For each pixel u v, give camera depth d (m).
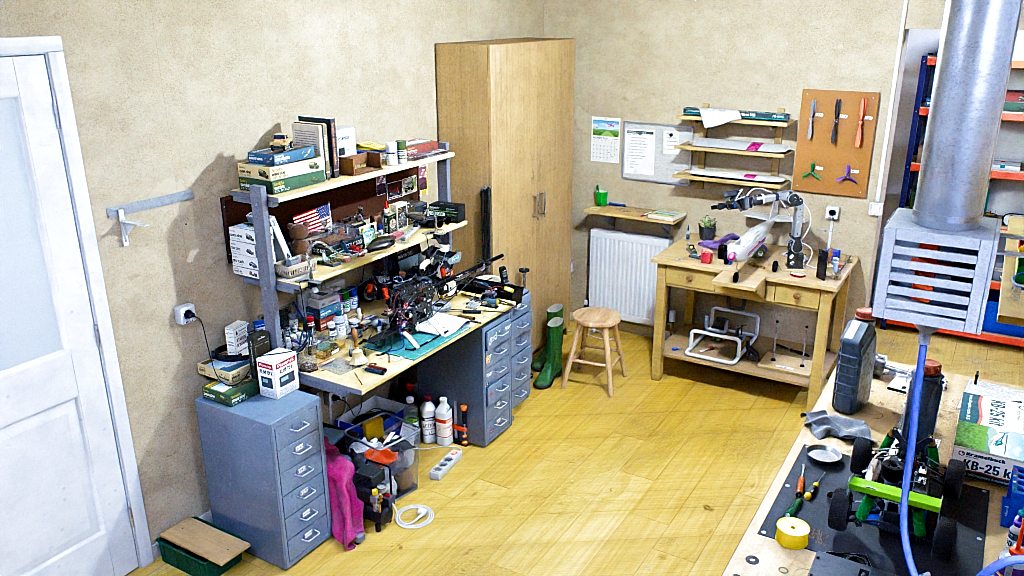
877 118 4.660
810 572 1.950
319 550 3.543
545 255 5.322
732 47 4.954
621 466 4.187
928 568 2.107
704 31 5.011
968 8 1.497
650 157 5.411
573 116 5.336
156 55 3.104
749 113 4.834
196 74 3.269
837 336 5.044
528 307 4.674
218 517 3.540
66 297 2.959
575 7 5.389
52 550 3.082
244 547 3.367
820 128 4.800
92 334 3.071
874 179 4.760
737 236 5.123
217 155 3.421
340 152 3.771
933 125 1.596
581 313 4.993
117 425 3.213
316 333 3.908
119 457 3.258
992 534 2.246
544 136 5.047
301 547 3.458
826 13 4.639
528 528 3.692
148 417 3.343
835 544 2.200
